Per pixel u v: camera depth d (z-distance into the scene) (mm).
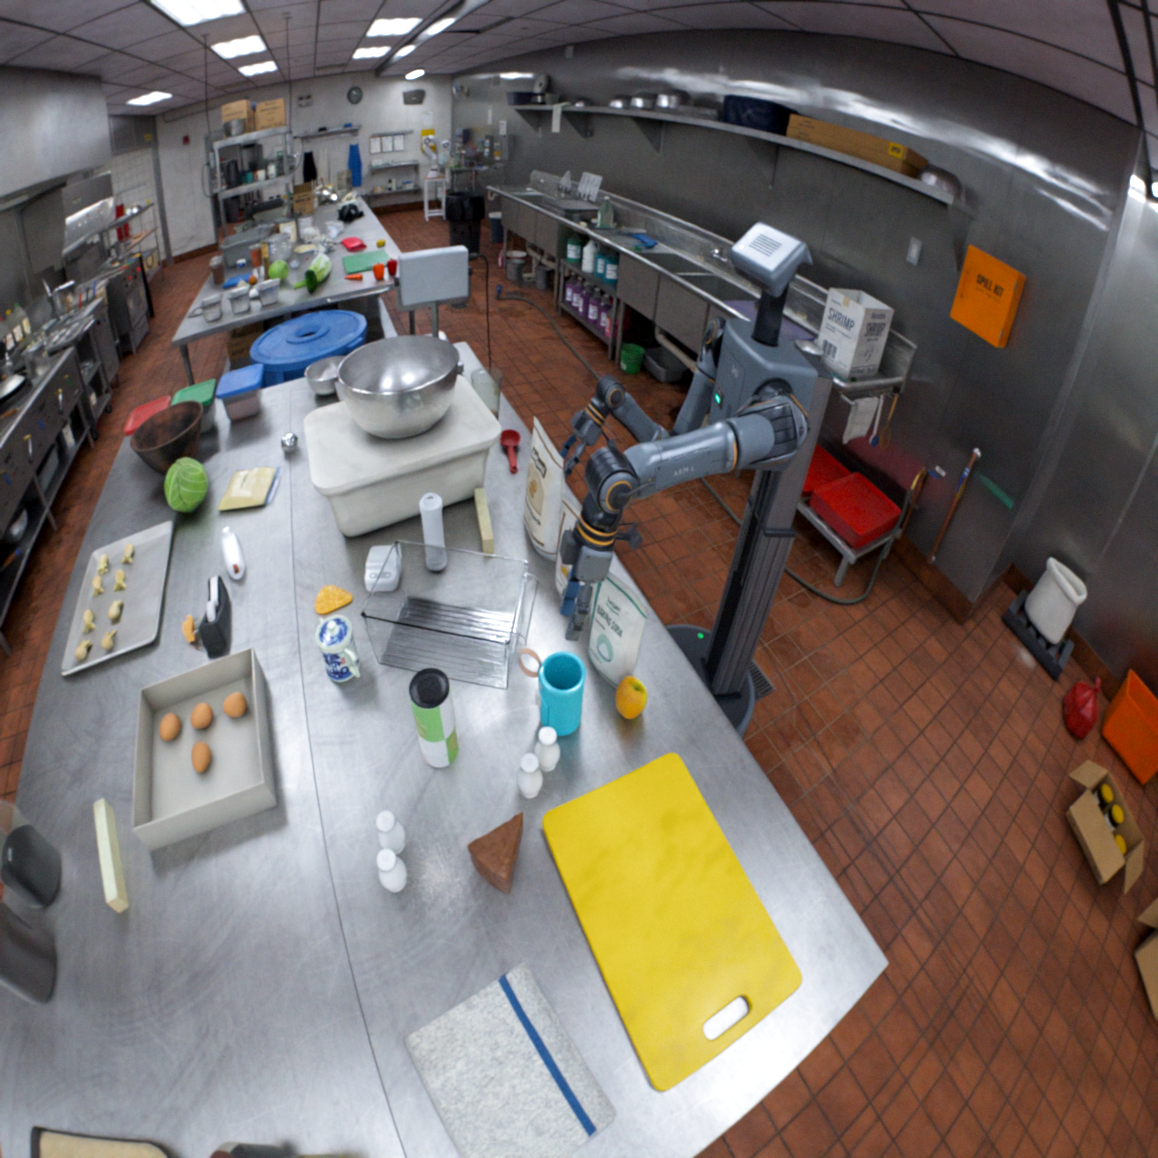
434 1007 645
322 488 1163
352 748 927
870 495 2977
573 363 4532
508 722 1011
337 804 845
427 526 1197
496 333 4916
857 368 2667
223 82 5429
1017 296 1894
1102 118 1188
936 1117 1037
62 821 658
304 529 1337
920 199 2303
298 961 648
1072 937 1361
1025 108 1540
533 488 1290
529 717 1024
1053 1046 1077
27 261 2782
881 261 2680
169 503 1258
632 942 734
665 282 3628
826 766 2029
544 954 723
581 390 4165
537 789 889
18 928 419
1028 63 1301
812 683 2335
